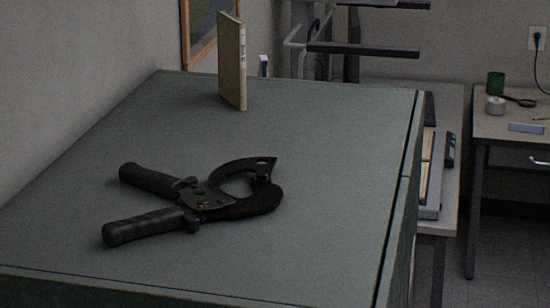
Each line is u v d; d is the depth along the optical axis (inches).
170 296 43.03
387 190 53.89
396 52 109.65
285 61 135.56
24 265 45.90
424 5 132.81
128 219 48.14
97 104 65.68
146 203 52.58
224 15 67.35
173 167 57.50
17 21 52.91
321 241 47.96
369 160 58.22
